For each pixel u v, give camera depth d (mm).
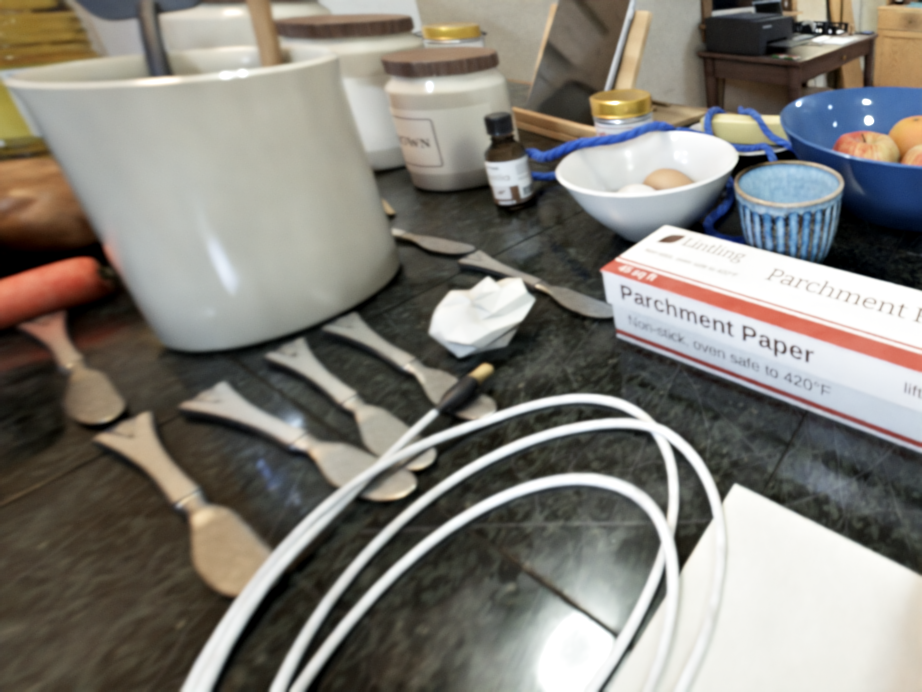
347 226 334
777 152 630
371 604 185
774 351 260
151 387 277
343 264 333
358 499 221
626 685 165
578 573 196
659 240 332
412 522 213
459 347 301
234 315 297
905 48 4306
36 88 239
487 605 185
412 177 526
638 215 385
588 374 292
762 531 211
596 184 459
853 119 614
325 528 210
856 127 613
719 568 194
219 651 167
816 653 174
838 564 200
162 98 255
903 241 443
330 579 192
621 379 289
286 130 296
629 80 666
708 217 460
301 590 189
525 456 242
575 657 172
